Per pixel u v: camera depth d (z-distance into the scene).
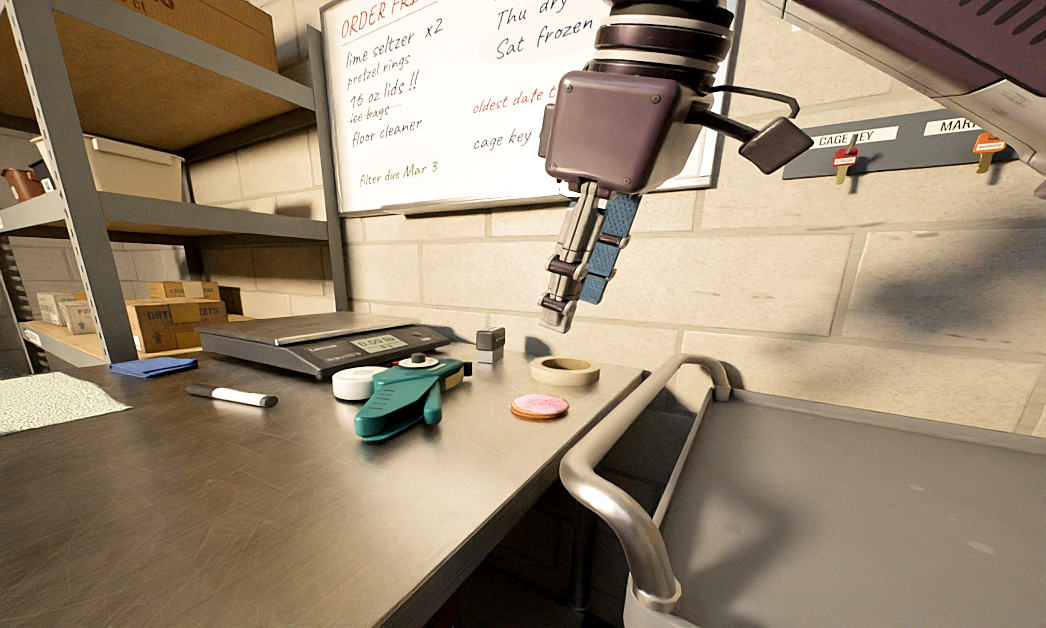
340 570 0.198
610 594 0.795
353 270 0.997
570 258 0.229
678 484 0.317
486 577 0.789
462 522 0.238
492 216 0.743
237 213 0.765
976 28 0.119
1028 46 0.117
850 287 0.491
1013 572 0.235
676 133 0.177
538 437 0.362
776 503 0.302
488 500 0.261
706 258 0.567
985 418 0.452
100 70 0.773
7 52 0.714
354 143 0.875
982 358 0.443
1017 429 0.442
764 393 0.535
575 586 0.713
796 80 0.474
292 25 0.917
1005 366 0.435
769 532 0.267
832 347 0.513
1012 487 0.333
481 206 0.723
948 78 0.132
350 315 0.822
